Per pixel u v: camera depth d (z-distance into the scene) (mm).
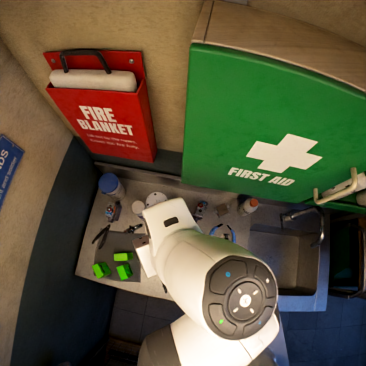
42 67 347
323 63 156
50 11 226
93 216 856
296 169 309
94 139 525
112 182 761
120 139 502
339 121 184
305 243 959
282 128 223
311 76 147
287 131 226
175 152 637
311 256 875
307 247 931
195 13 224
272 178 361
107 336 1323
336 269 950
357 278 1046
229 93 192
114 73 317
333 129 198
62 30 262
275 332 172
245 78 169
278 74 155
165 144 599
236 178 394
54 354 587
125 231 803
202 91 197
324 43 174
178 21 240
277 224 872
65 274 696
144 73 339
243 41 158
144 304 1458
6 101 333
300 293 801
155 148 591
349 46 181
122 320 1395
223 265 140
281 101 184
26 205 459
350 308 1425
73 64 326
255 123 227
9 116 352
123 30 263
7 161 368
